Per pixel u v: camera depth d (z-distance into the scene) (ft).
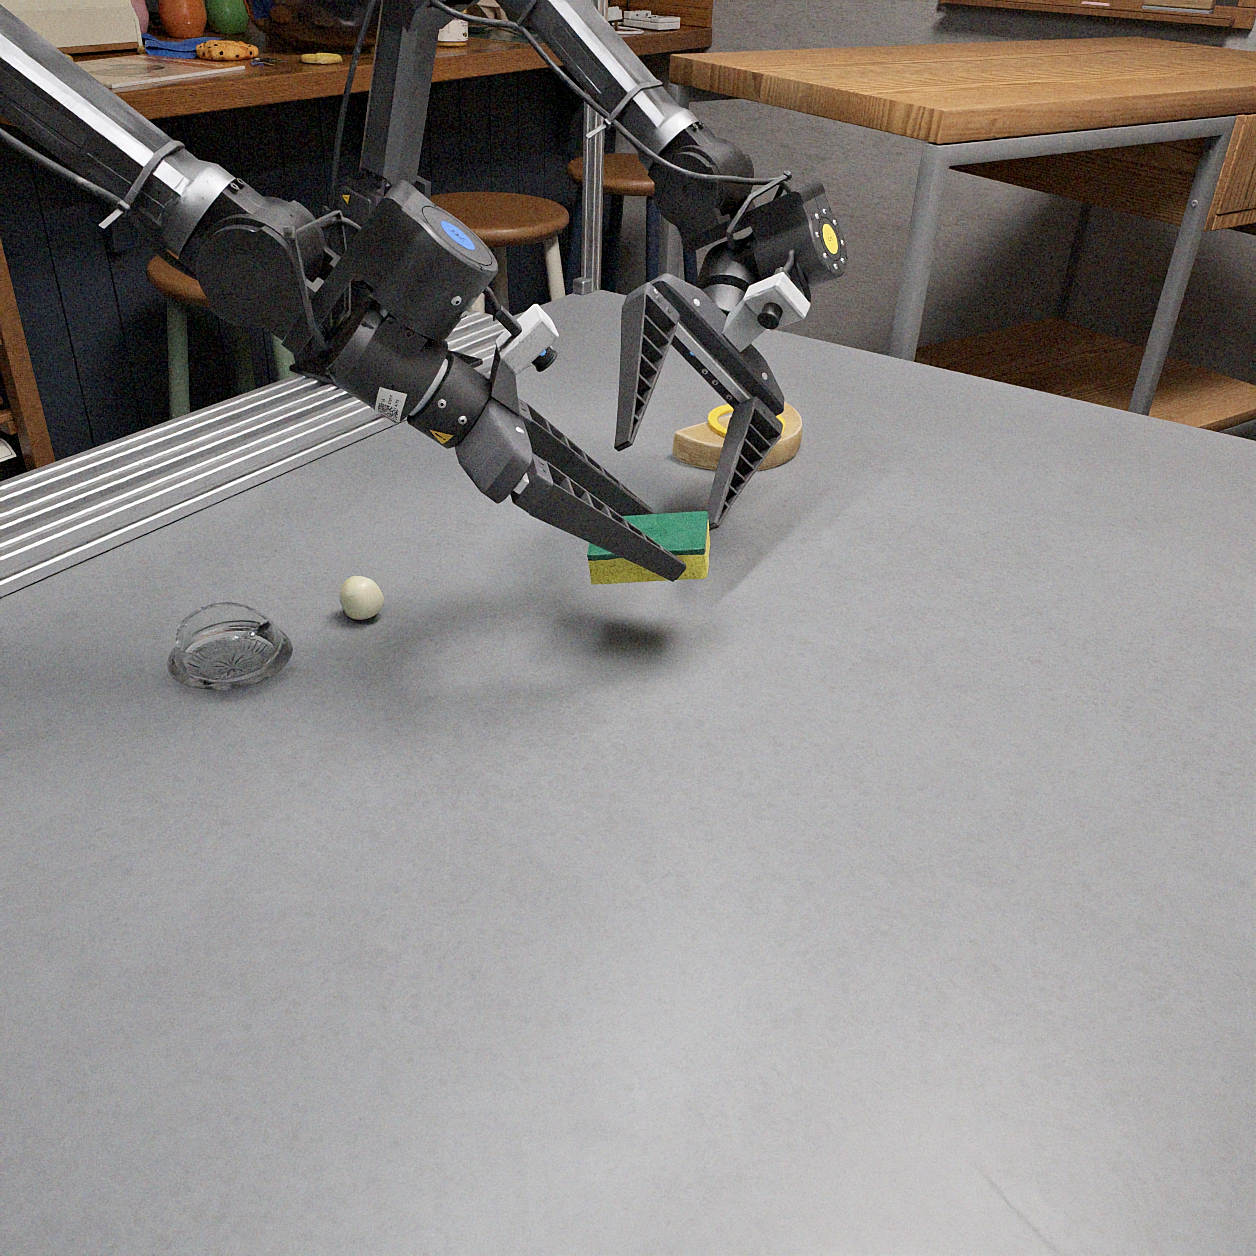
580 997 1.822
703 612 2.817
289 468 3.392
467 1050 1.731
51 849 2.054
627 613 2.800
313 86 6.080
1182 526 3.311
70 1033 1.731
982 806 2.245
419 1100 1.657
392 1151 1.589
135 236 6.478
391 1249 1.475
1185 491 3.514
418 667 2.574
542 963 1.877
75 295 6.304
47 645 2.594
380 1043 1.736
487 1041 1.746
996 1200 1.561
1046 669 2.660
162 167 2.038
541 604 2.820
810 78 4.636
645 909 1.985
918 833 2.173
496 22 2.978
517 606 2.808
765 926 1.962
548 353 2.325
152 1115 1.622
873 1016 1.812
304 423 3.465
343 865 2.047
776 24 8.603
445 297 2.133
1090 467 3.640
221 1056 1.707
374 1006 1.793
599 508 2.399
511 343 2.275
